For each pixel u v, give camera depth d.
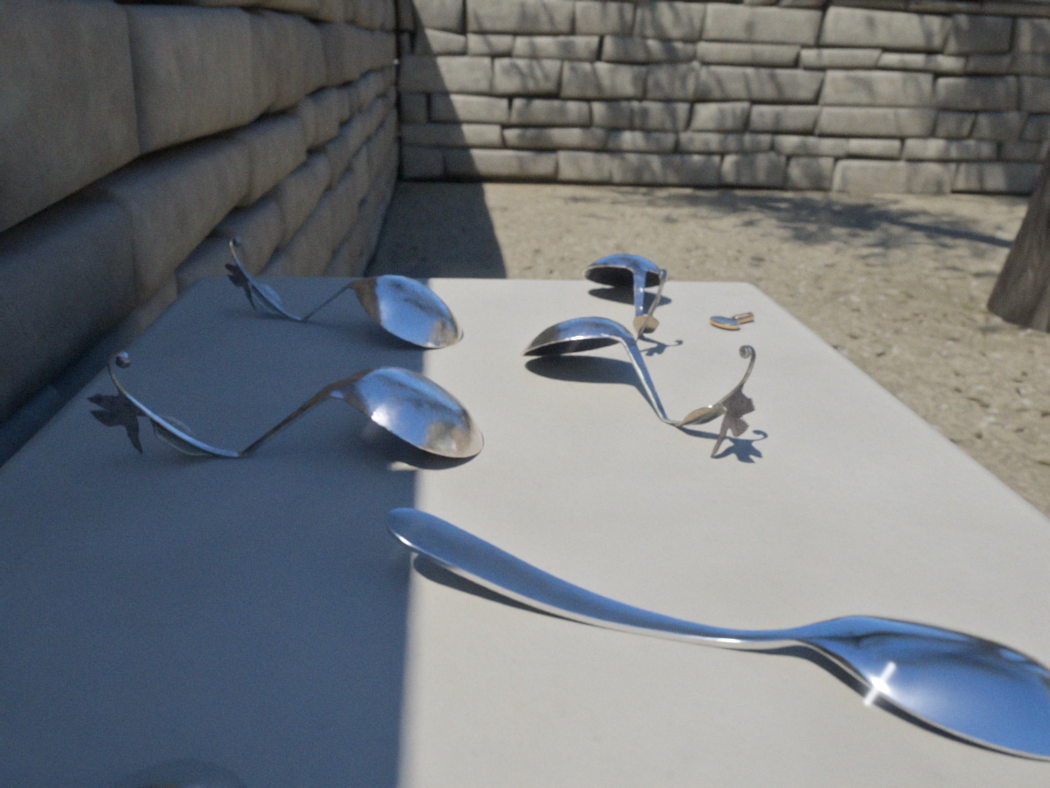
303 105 1.379
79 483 0.326
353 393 0.341
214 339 0.484
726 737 0.217
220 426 0.378
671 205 3.700
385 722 0.218
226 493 0.323
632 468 0.354
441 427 0.344
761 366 0.475
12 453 0.433
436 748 0.211
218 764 0.202
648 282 0.603
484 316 0.543
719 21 3.888
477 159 4.020
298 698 0.225
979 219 3.649
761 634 0.247
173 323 0.508
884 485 0.348
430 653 0.243
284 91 1.181
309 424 0.383
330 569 0.280
